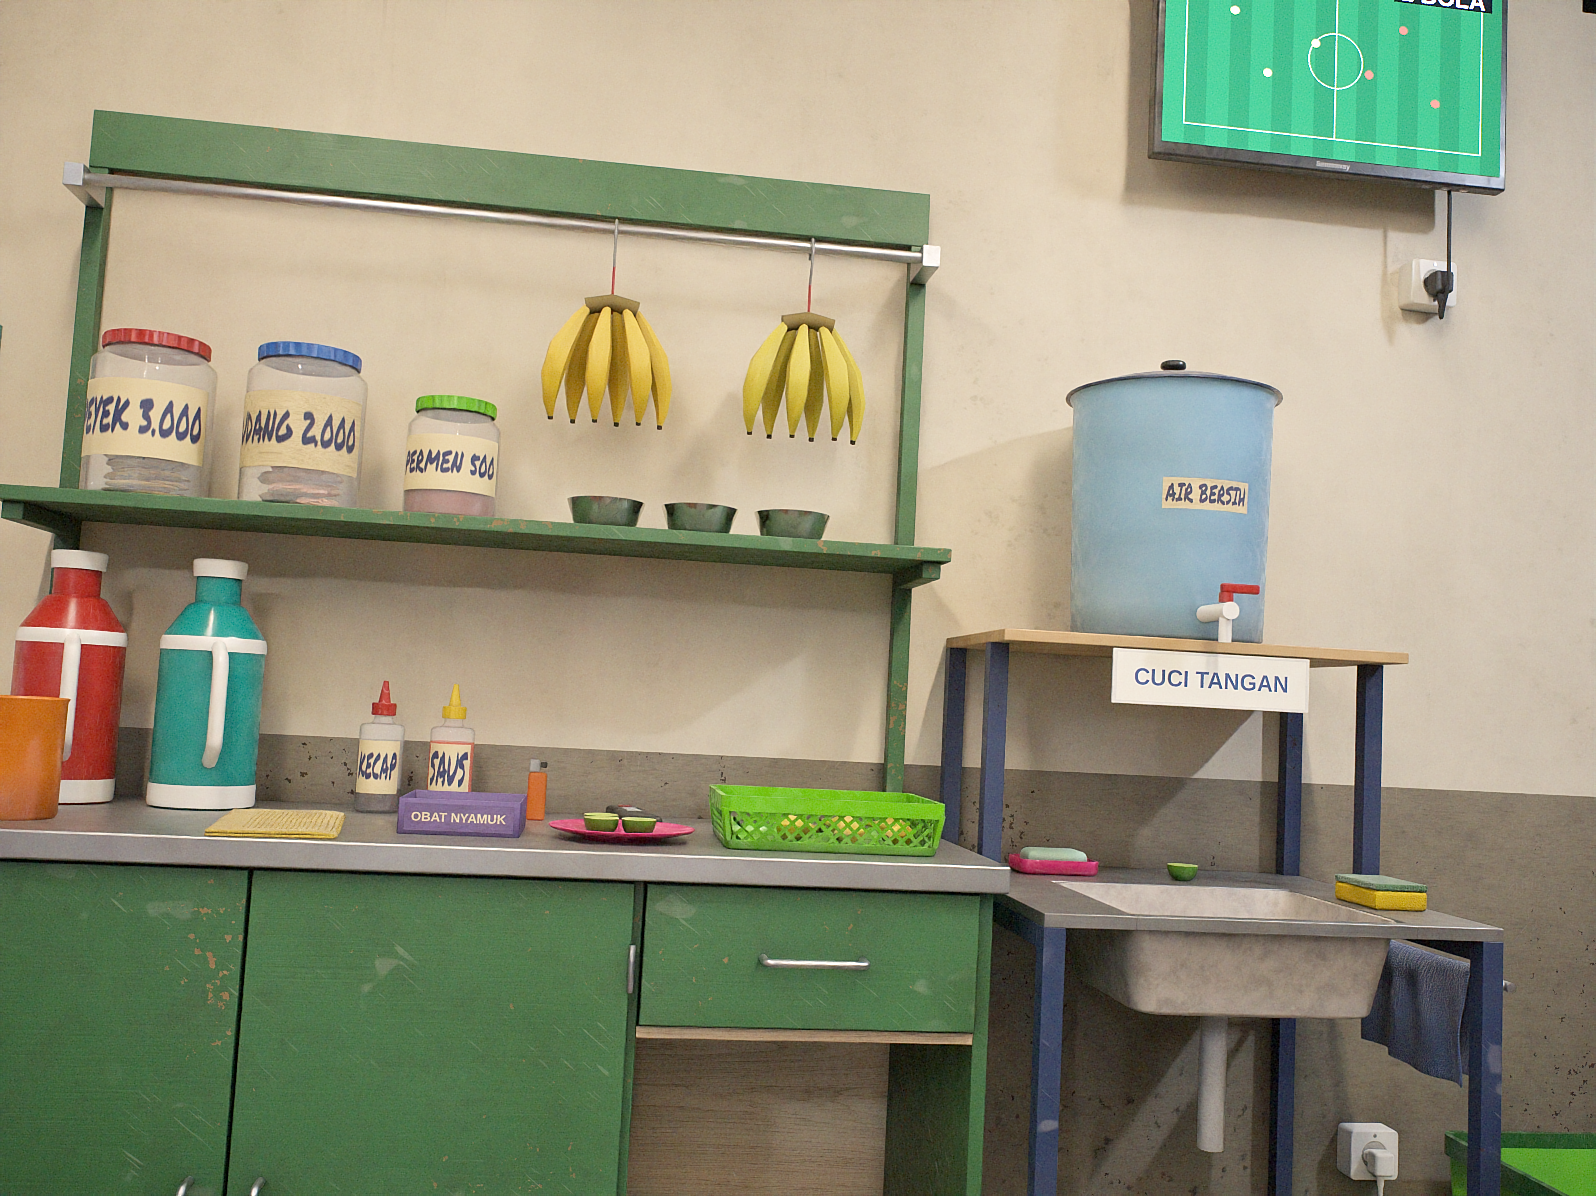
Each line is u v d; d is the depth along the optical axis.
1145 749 2.083
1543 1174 2.049
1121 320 2.125
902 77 2.105
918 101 2.106
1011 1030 2.026
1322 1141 2.077
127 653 1.900
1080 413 1.939
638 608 1.997
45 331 1.915
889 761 1.997
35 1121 1.422
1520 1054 2.129
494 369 1.993
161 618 1.909
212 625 1.742
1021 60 2.133
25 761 1.508
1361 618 2.144
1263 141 2.073
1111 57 2.153
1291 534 2.138
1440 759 2.145
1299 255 2.172
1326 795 2.116
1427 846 2.132
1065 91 2.139
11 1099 1.421
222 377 1.942
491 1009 1.490
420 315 1.984
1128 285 2.131
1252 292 2.157
